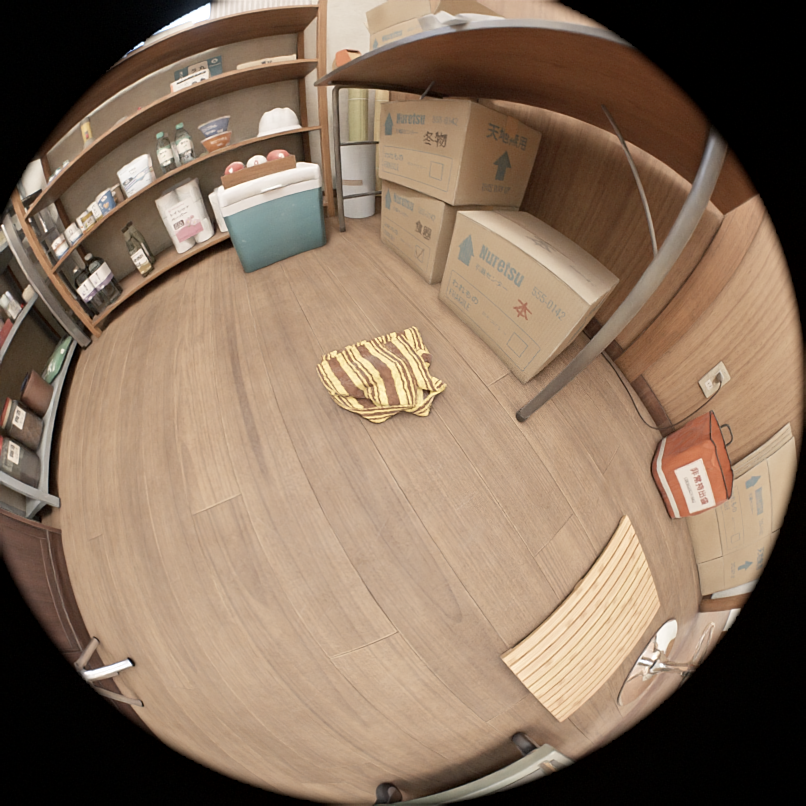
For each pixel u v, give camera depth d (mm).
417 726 135
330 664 246
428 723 140
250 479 443
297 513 417
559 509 418
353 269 817
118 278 788
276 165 550
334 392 536
